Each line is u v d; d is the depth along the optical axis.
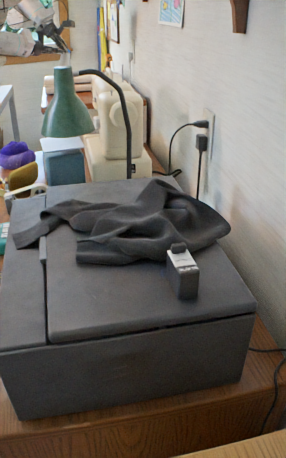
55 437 0.542
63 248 0.591
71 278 0.533
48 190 0.758
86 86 1.568
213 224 0.642
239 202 0.830
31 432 0.527
